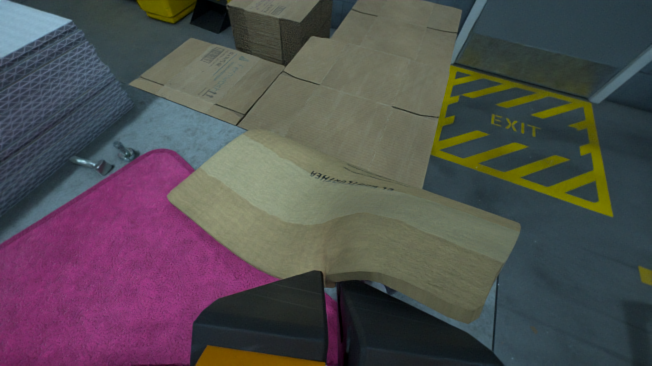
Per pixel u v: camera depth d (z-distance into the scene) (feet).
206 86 2.755
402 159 1.840
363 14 3.464
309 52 2.528
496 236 0.345
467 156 4.470
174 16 6.464
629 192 4.151
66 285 0.549
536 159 4.468
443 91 2.259
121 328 0.509
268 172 0.673
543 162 4.436
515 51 5.257
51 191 0.679
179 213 0.645
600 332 3.069
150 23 6.559
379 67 2.419
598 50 4.719
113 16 6.700
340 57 2.490
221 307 0.184
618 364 2.902
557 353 2.944
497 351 2.941
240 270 0.575
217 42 6.171
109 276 0.560
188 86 2.748
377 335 0.169
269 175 0.666
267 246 0.511
